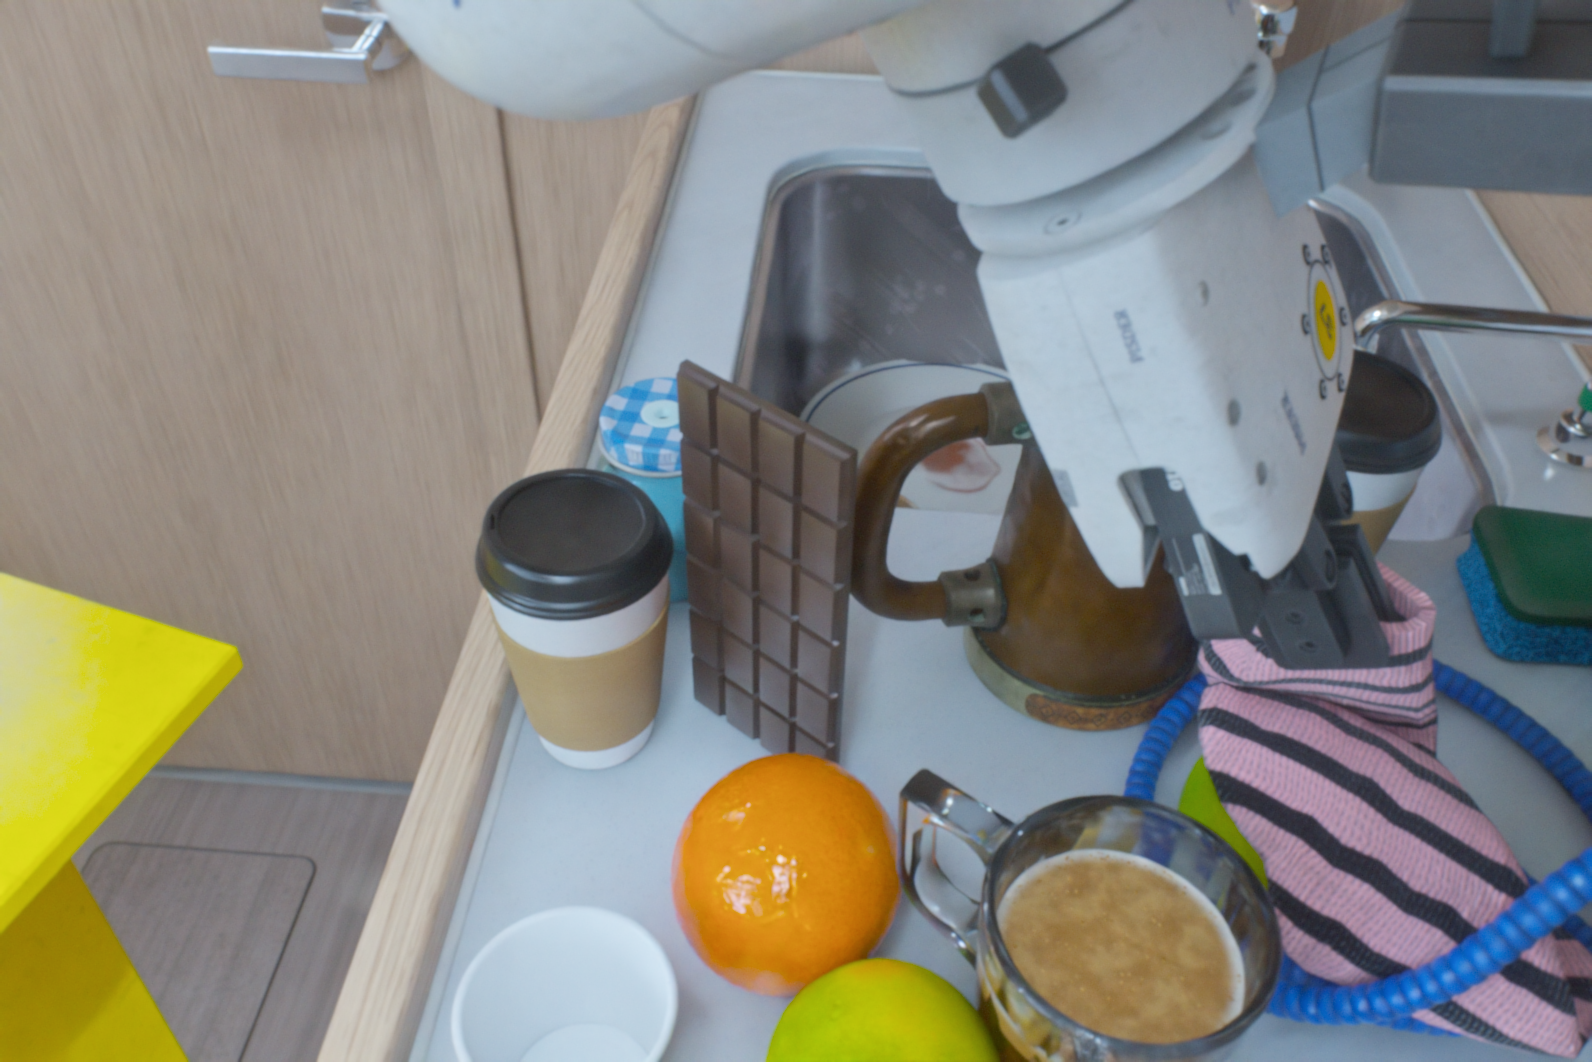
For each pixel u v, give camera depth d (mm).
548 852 475
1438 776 420
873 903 402
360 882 1498
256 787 1592
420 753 1547
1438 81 246
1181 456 298
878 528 481
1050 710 515
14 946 512
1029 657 513
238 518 1318
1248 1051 425
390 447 1243
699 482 444
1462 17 259
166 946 1435
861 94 949
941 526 608
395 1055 402
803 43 208
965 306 948
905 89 283
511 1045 405
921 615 516
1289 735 418
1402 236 814
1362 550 367
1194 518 315
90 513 1328
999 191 284
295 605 1396
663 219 806
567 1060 412
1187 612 329
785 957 395
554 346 1152
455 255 1089
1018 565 501
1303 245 329
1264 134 277
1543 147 246
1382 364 523
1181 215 279
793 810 402
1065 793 499
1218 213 289
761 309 763
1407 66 251
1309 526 345
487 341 1143
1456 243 809
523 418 1196
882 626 561
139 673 489
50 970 534
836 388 950
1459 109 247
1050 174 275
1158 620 494
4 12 990
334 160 1051
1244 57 274
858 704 529
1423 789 412
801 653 457
